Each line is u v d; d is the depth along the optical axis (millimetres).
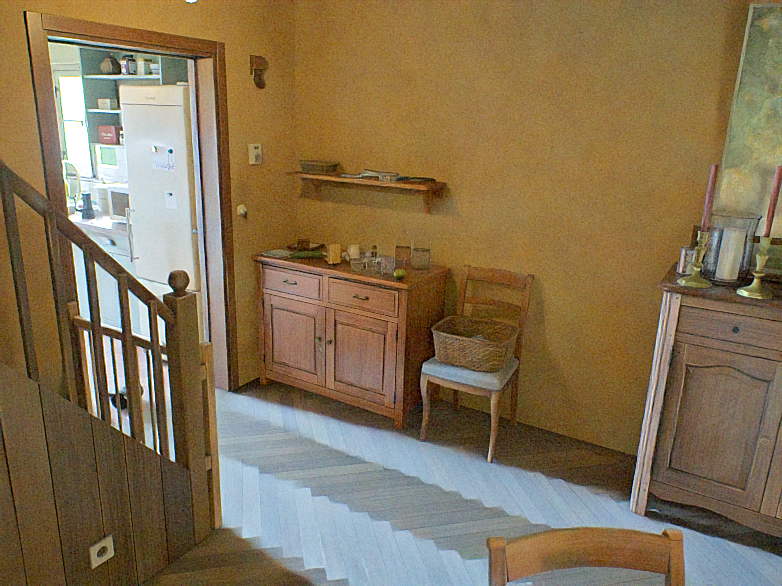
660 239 2965
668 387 2580
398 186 3375
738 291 2392
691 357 2506
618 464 3182
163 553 2333
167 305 2219
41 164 2618
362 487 2909
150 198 3872
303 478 2964
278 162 3881
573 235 3181
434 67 3375
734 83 2667
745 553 2552
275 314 3763
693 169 2824
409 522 2669
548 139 3138
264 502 2772
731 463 2520
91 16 2694
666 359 2557
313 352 3668
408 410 3481
